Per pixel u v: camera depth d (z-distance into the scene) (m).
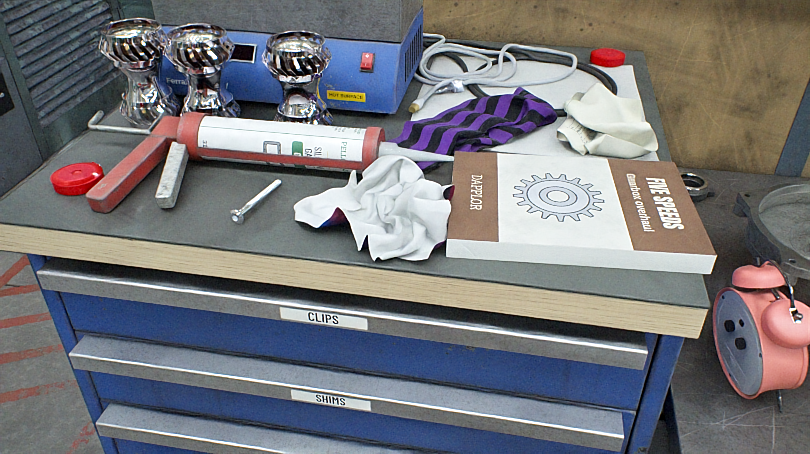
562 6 1.073
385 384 0.751
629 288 0.602
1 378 1.836
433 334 0.664
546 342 0.643
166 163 0.726
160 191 0.691
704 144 1.158
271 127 0.745
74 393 1.792
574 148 0.797
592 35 1.090
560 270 0.622
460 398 0.735
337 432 0.834
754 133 1.132
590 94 0.830
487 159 0.747
